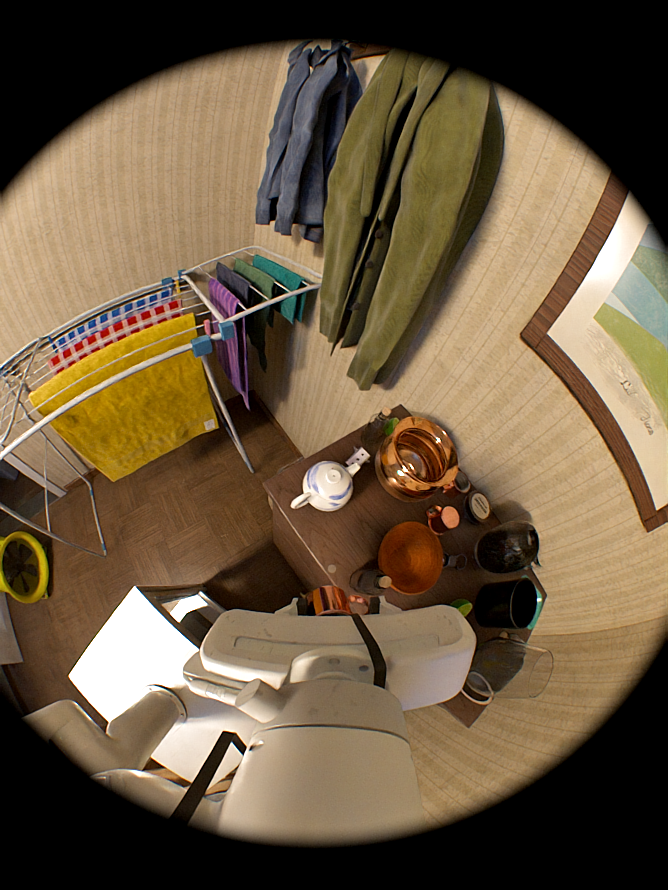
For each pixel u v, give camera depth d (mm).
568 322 180
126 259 468
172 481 1126
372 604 184
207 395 716
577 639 212
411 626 128
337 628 139
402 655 91
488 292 276
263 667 97
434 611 141
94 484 989
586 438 220
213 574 931
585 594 230
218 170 389
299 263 607
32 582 462
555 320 193
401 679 83
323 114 152
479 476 457
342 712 52
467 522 422
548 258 159
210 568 943
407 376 519
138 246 462
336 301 416
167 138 190
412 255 234
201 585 848
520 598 285
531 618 229
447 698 75
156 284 596
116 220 334
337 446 467
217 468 1221
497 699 262
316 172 275
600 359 155
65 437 410
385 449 390
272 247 660
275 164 269
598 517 213
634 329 84
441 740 237
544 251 157
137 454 671
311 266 577
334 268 366
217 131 247
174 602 811
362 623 137
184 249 585
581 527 250
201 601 740
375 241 264
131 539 908
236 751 198
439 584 345
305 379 911
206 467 1211
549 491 310
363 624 135
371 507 410
